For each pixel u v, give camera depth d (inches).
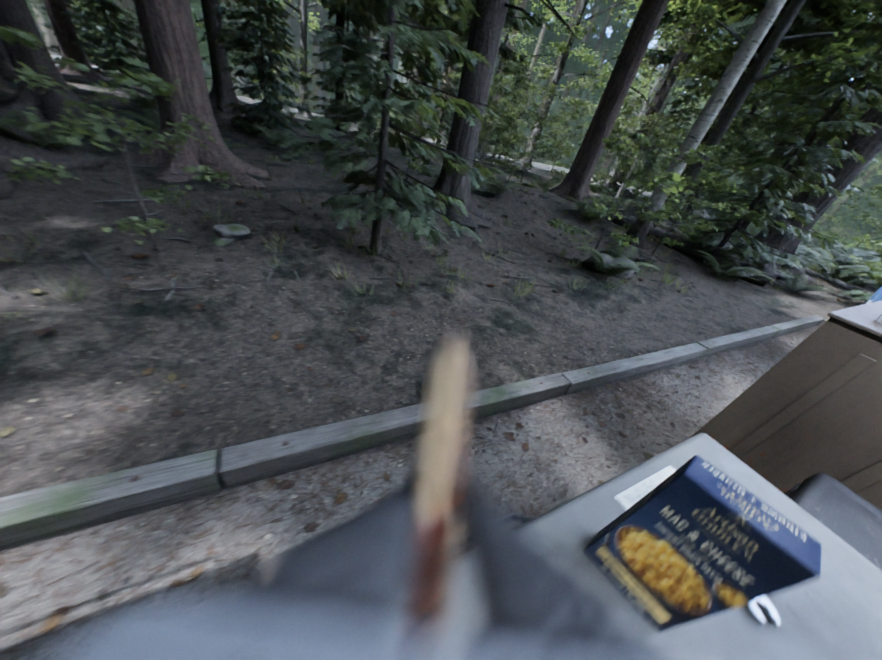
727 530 11.08
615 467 58.65
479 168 110.71
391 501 4.22
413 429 53.44
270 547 37.60
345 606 2.47
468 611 13.45
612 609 2.78
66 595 30.89
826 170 210.75
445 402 4.51
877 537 28.79
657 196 187.20
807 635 15.40
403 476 48.53
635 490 20.37
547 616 2.58
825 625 15.96
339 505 43.12
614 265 138.69
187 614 2.08
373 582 2.74
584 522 17.87
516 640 2.41
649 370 89.33
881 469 37.79
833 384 40.42
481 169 110.94
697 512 11.72
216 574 34.51
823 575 18.20
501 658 2.04
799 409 43.37
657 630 14.18
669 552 12.89
